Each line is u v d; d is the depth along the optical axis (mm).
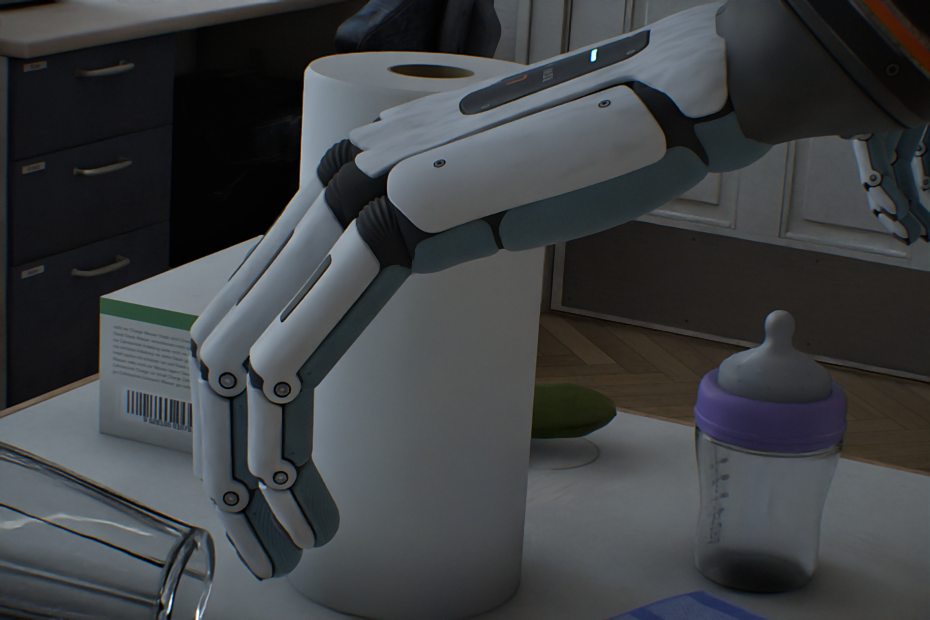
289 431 419
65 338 3657
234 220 4797
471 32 4053
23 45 3381
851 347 4472
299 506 429
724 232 4553
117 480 1181
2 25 3534
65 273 3624
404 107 460
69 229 3612
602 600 1060
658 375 4368
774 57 394
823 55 392
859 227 4414
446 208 399
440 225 400
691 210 4593
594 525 1160
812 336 4508
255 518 448
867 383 4399
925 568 1124
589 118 401
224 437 440
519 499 1041
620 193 398
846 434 4064
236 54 4984
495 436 1009
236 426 439
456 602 1022
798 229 4487
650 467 1257
